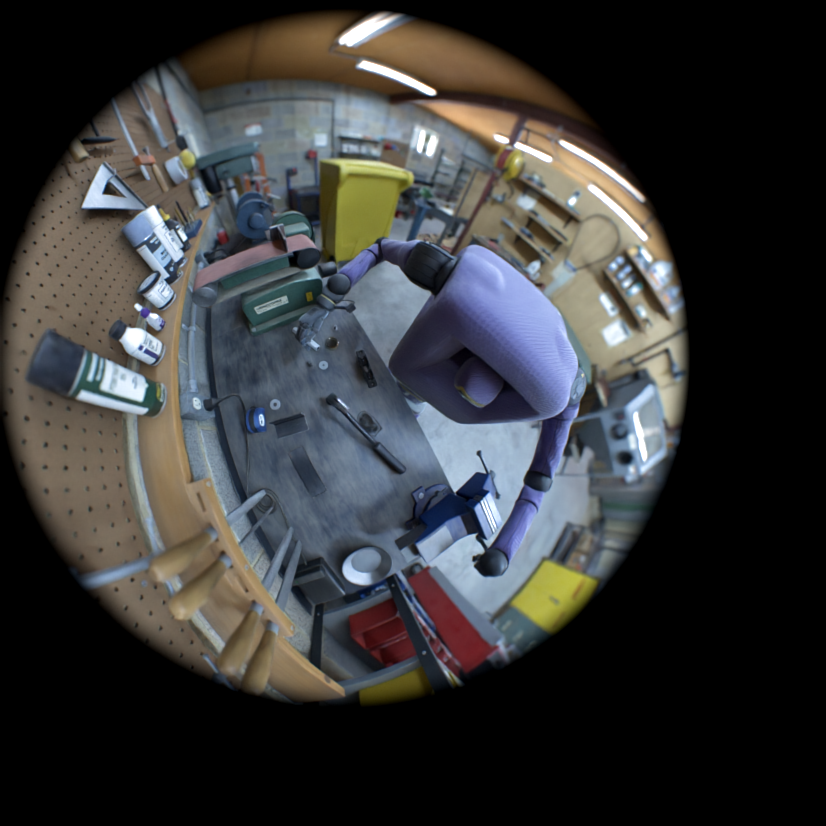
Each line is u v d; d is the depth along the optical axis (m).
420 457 0.444
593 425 0.565
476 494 0.266
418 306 1.911
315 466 0.424
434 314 0.279
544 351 0.185
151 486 0.129
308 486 0.393
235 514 0.182
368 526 0.351
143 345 0.175
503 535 0.179
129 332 0.151
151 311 0.270
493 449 1.214
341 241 1.697
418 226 1.896
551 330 0.203
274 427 0.463
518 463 1.123
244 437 0.441
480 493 0.259
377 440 0.465
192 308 0.463
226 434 0.437
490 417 0.348
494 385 0.270
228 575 0.095
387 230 1.718
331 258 1.933
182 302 0.297
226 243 0.911
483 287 0.230
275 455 0.428
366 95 0.883
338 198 1.213
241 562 0.112
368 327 1.723
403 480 0.414
